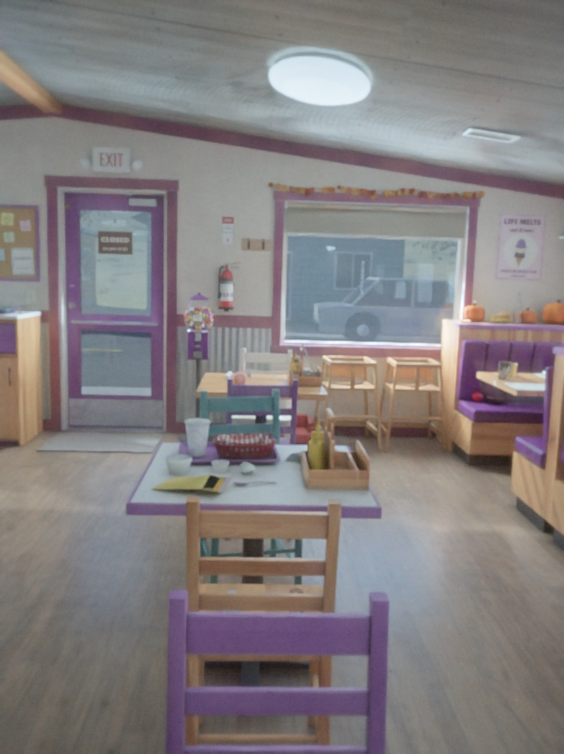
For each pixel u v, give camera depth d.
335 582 1.758
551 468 3.906
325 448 2.380
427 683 2.504
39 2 3.436
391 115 4.575
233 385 3.671
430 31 3.048
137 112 5.695
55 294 6.059
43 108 5.671
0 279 6.018
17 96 5.551
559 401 3.824
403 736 2.211
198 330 5.837
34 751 2.093
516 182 6.069
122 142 5.911
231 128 5.771
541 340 5.783
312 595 1.783
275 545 3.423
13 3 3.497
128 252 6.141
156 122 5.881
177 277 6.095
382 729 1.198
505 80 3.550
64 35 3.912
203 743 2.150
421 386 5.971
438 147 5.327
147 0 3.188
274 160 5.981
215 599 1.772
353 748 1.208
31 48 4.275
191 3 3.140
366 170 6.023
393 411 6.346
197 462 2.504
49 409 6.210
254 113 5.114
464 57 3.310
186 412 6.265
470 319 5.978
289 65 3.614
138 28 3.595
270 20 3.196
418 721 2.288
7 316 5.478
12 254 5.998
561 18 2.722
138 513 2.077
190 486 2.169
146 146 5.924
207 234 6.051
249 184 6.002
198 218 6.028
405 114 4.510
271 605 1.783
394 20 2.976
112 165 5.892
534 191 6.086
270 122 5.318
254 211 6.037
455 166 5.951
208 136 5.914
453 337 5.883
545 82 3.494
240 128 5.713
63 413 6.233
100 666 2.551
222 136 5.918
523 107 3.973
